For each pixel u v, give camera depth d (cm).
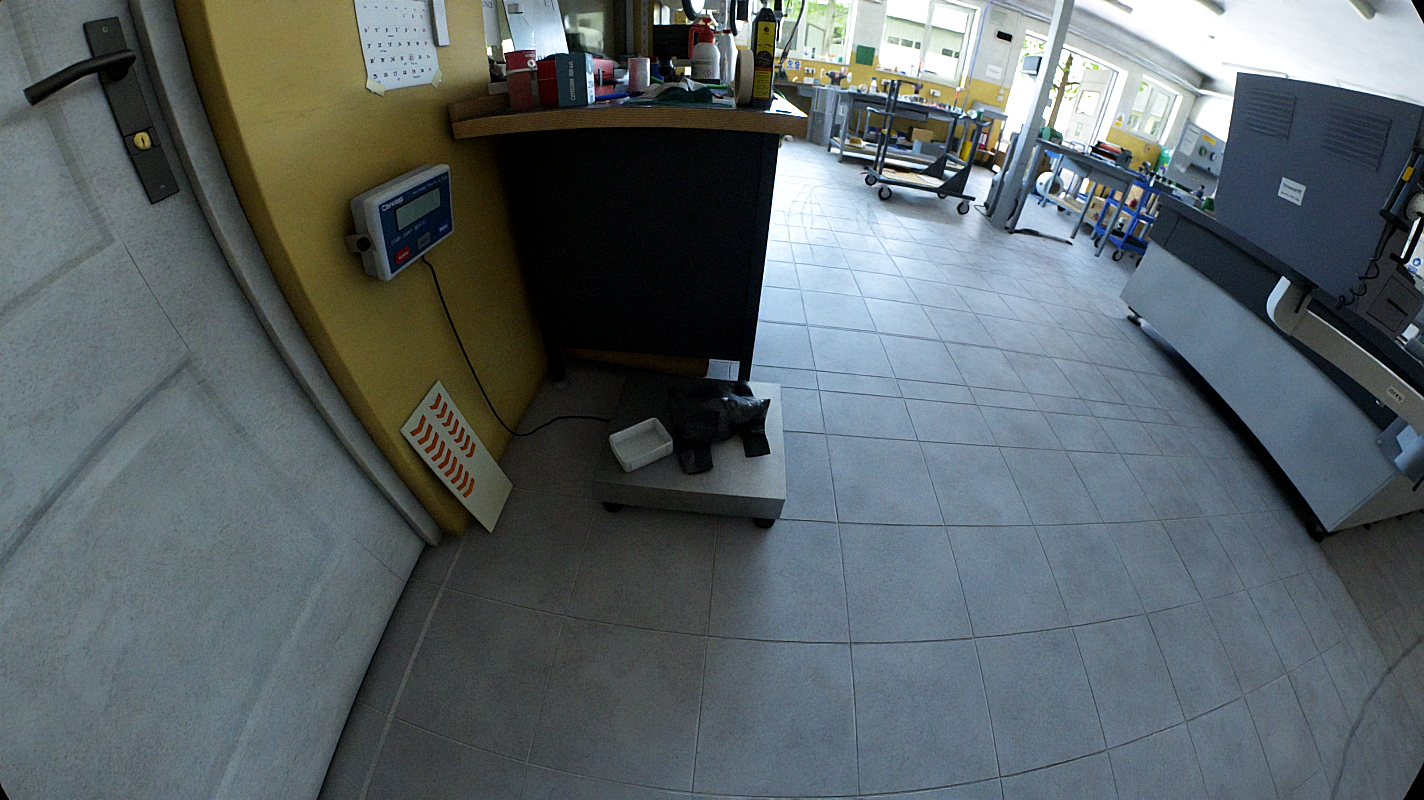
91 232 18.3
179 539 30.9
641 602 83.5
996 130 583.0
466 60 67.3
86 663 15.2
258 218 36.9
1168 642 66.5
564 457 112.2
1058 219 393.4
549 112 65.7
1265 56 205.1
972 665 71.6
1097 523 96.5
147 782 16.7
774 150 80.1
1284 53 171.6
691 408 100.5
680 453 94.0
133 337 25.1
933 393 138.7
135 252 23.8
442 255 75.8
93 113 14.4
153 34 16.3
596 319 115.4
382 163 54.3
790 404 131.8
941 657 73.7
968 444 120.7
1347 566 63.8
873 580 88.1
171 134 24.0
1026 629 76.1
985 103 555.2
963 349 161.1
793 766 59.6
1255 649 57.2
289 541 49.8
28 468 13.0
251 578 41.6
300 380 51.3
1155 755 48.0
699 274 103.4
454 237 78.7
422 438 73.5
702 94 73.4
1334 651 45.4
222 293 36.8
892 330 168.4
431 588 80.5
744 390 113.7
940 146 478.7
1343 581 60.3
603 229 96.9
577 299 111.3
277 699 41.3
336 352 52.5
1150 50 404.4
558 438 117.3
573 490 104.3
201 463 35.2
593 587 85.3
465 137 68.7
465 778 53.2
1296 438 87.6
